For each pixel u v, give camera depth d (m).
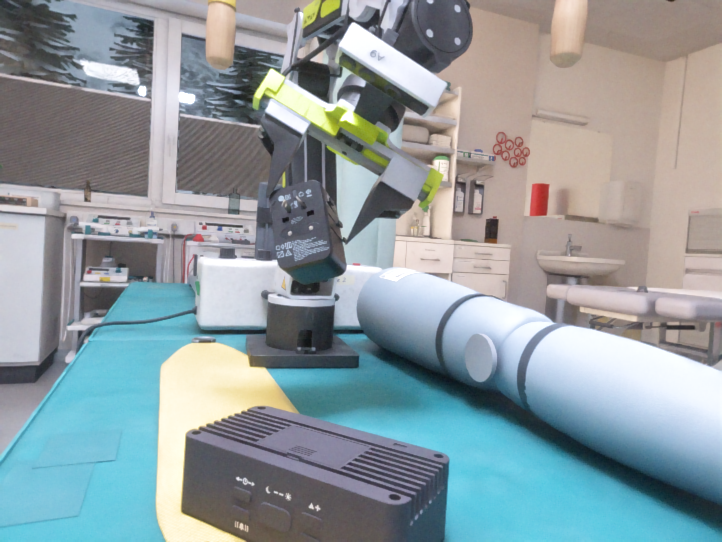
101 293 3.155
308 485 0.246
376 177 1.792
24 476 0.325
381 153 0.459
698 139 4.549
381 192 0.453
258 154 3.662
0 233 2.507
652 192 4.924
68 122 3.234
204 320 0.828
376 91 0.425
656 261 4.858
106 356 0.647
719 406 0.317
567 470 0.385
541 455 0.410
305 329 0.666
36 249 2.564
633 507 0.335
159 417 0.436
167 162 3.424
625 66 4.706
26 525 0.274
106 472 0.336
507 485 0.352
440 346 0.575
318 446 0.282
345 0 0.535
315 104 0.460
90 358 0.633
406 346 0.655
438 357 0.584
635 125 4.794
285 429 0.305
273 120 0.437
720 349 1.940
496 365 0.487
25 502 0.295
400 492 0.238
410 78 0.402
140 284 1.611
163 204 3.449
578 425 0.398
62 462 0.346
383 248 1.720
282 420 0.324
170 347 0.721
